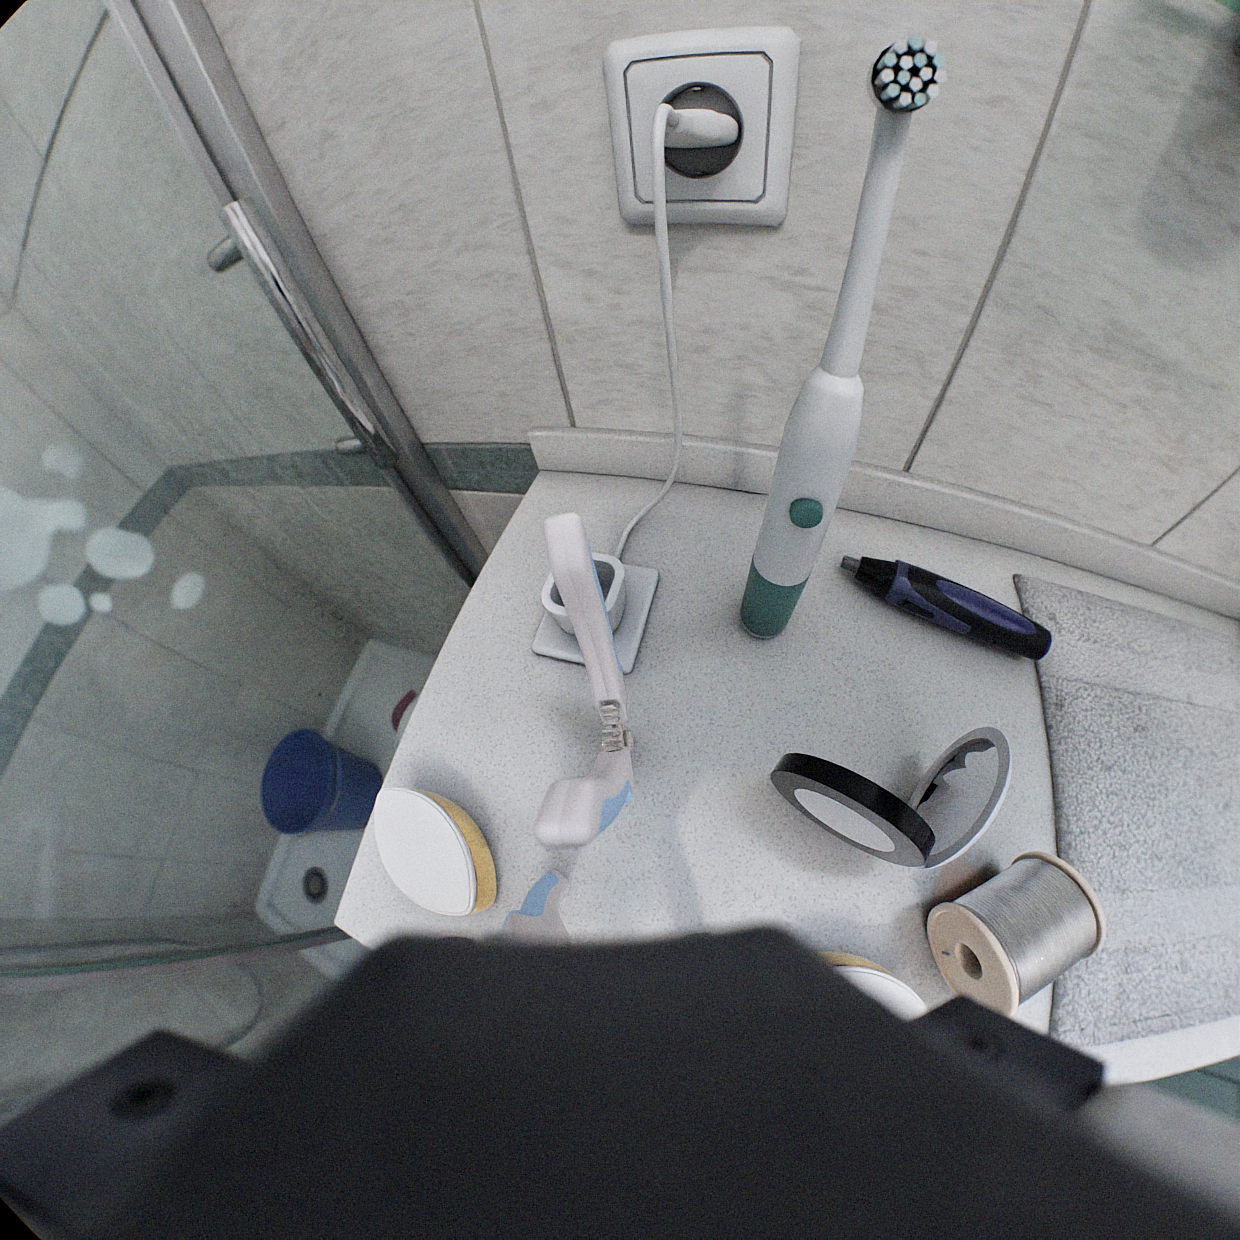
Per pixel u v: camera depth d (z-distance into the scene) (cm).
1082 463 17.2
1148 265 7.7
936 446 21.1
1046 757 16.5
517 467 33.7
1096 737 16.0
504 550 27.5
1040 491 20.3
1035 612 20.8
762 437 25.2
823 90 8.3
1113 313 10.2
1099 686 17.5
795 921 14.7
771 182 11.5
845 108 8.6
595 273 17.9
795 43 6.8
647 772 19.1
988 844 14.9
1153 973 8.6
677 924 15.2
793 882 15.7
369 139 11.3
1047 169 7.3
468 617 24.8
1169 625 18.6
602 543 27.0
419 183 13.7
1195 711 15.0
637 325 20.4
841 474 11.9
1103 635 19.2
